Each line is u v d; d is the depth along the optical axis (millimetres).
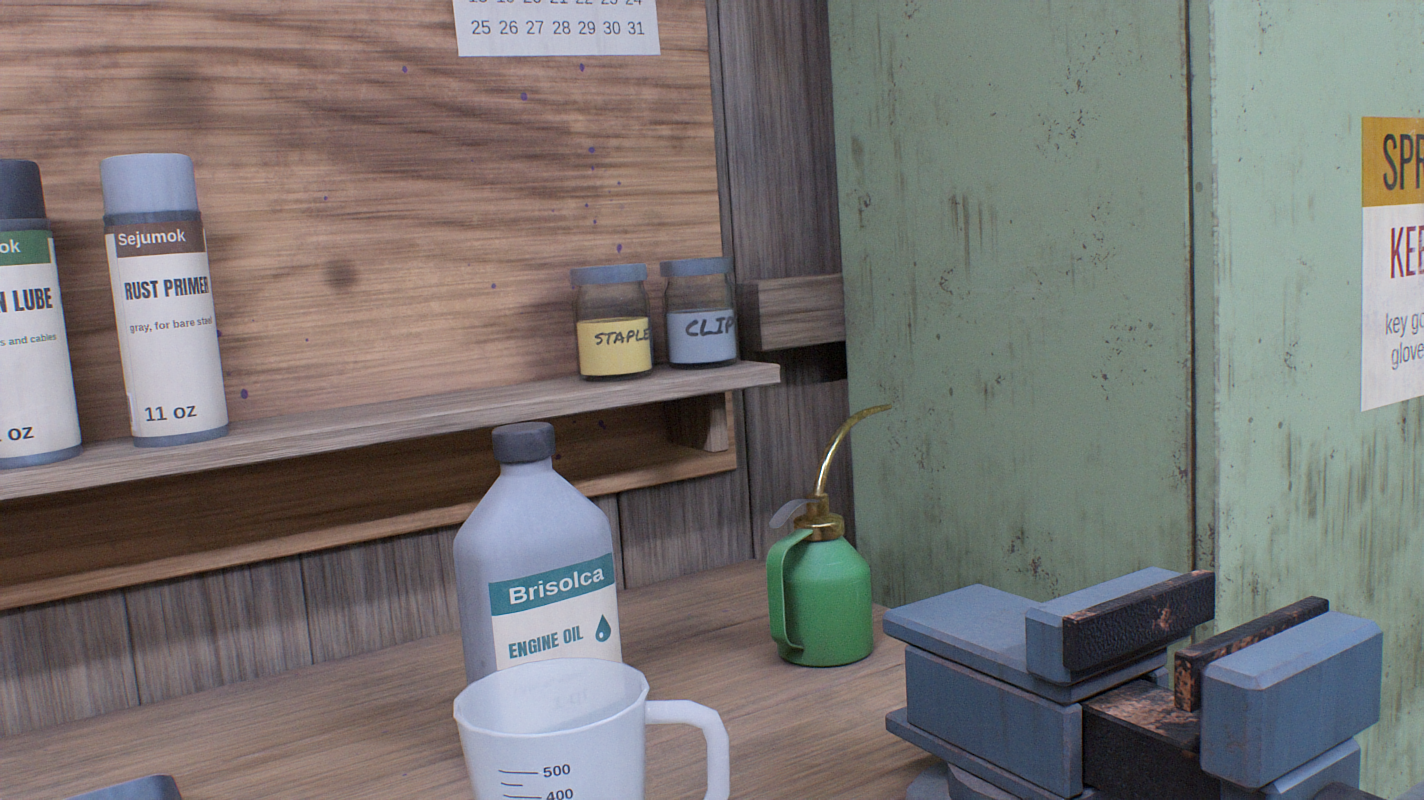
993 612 632
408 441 966
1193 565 837
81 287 823
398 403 928
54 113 803
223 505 890
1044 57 888
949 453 1048
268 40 877
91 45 812
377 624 979
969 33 954
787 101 1156
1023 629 602
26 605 834
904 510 1115
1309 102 830
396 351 953
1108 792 535
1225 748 445
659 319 1084
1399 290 921
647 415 1086
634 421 1079
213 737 809
